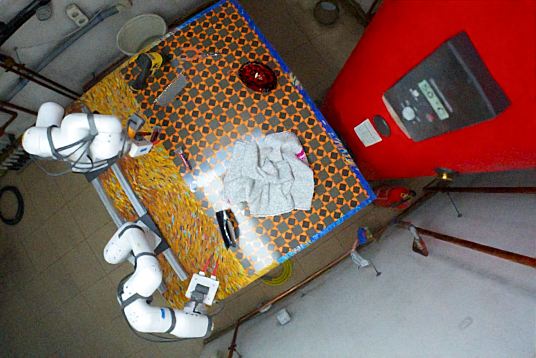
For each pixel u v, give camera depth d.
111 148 0.723
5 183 2.072
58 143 0.675
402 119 0.773
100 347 2.047
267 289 2.080
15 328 2.036
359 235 1.759
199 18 1.244
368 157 1.382
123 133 0.787
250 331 1.799
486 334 0.689
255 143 1.192
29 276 2.054
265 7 2.136
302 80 2.122
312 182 1.176
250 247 1.220
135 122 0.788
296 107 1.238
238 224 1.222
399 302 1.159
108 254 0.897
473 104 0.486
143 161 1.225
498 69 0.428
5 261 2.053
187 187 1.225
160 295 2.068
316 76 2.124
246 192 1.166
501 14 0.355
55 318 2.048
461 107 0.524
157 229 1.182
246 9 2.133
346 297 1.507
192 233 1.220
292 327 1.540
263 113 1.235
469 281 0.966
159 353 2.054
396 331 0.995
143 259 0.810
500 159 0.647
